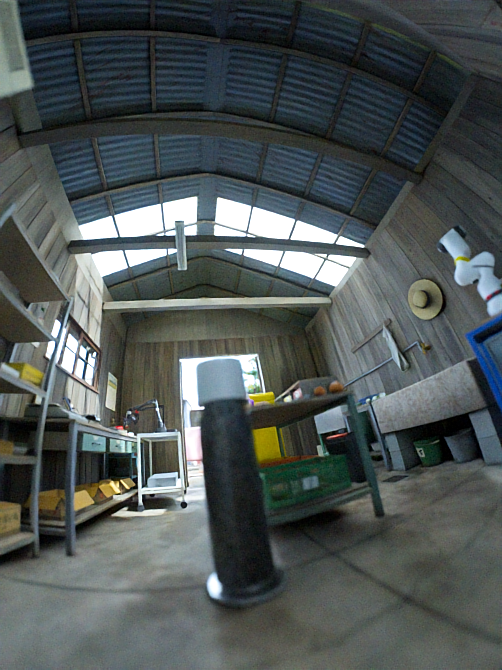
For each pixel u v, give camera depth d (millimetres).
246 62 1509
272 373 4159
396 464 1769
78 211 2111
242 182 2614
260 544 632
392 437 1858
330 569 611
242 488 725
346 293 3318
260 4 1034
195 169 2516
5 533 593
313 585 536
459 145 1298
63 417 1167
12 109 866
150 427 3316
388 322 2499
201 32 1236
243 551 602
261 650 290
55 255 1771
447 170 1490
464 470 1087
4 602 298
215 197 2941
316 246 2565
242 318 4712
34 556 650
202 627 385
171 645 308
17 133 985
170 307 3173
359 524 939
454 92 1143
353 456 1795
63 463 1633
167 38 1182
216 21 1178
